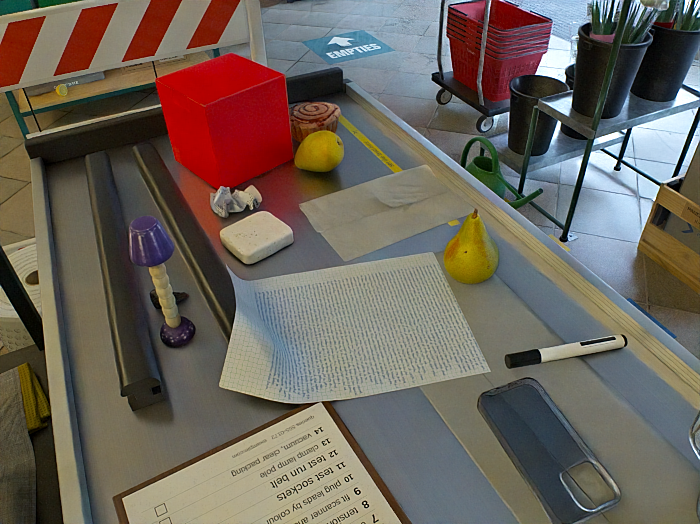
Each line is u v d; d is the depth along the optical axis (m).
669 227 1.964
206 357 0.636
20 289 0.982
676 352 0.591
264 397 0.575
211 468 0.525
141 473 0.528
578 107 1.905
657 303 1.849
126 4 1.380
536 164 2.220
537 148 2.248
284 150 0.940
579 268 0.699
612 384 0.588
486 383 0.595
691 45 1.816
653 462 0.517
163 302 0.620
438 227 0.806
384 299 0.696
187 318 0.667
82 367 0.629
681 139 2.678
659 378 0.591
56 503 0.841
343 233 0.800
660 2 1.601
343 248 0.775
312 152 0.881
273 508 0.494
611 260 2.020
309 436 0.549
